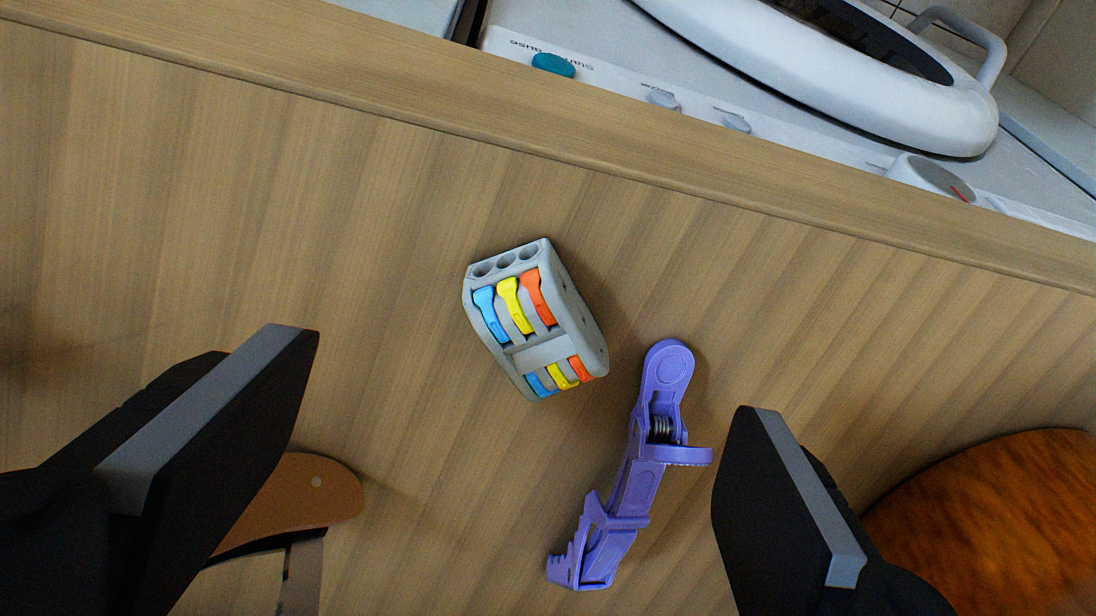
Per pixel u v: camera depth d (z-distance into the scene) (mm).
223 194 113
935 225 186
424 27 241
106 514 51
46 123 100
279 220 118
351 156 116
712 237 147
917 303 179
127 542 56
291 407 90
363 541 170
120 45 97
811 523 80
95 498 53
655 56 389
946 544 201
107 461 58
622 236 141
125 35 97
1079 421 240
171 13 108
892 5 1182
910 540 209
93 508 52
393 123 114
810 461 103
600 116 148
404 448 156
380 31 136
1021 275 184
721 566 226
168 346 126
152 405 72
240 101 106
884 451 215
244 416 72
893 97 438
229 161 110
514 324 126
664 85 334
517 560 193
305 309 129
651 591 223
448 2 273
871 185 191
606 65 322
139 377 127
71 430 130
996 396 215
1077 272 207
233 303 124
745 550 93
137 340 123
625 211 137
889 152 436
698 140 162
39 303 114
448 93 126
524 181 127
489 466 168
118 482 57
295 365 86
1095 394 233
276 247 121
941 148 472
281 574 168
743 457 102
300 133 111
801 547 79
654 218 140
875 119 436
